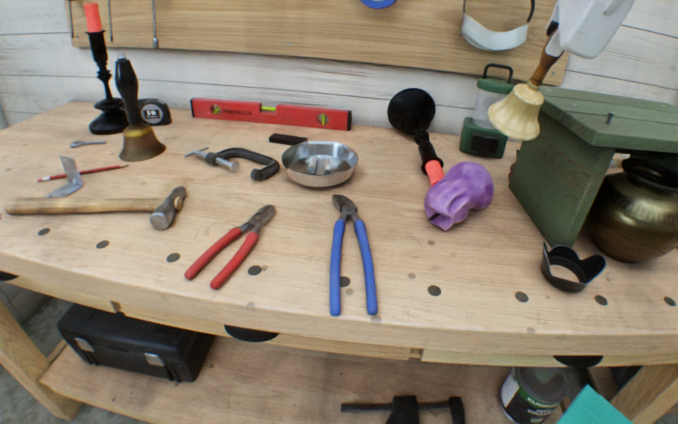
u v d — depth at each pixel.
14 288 1.016
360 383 0.887
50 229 0.419
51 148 0.630
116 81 0.568
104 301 0.480
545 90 0.552
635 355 0.483
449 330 0.369
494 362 0.492
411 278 0.431
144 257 0.406
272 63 0.847
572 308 0.402
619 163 0.825
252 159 0.661
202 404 0.772
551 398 0.735
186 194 0.543
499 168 0.753
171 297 0.370
